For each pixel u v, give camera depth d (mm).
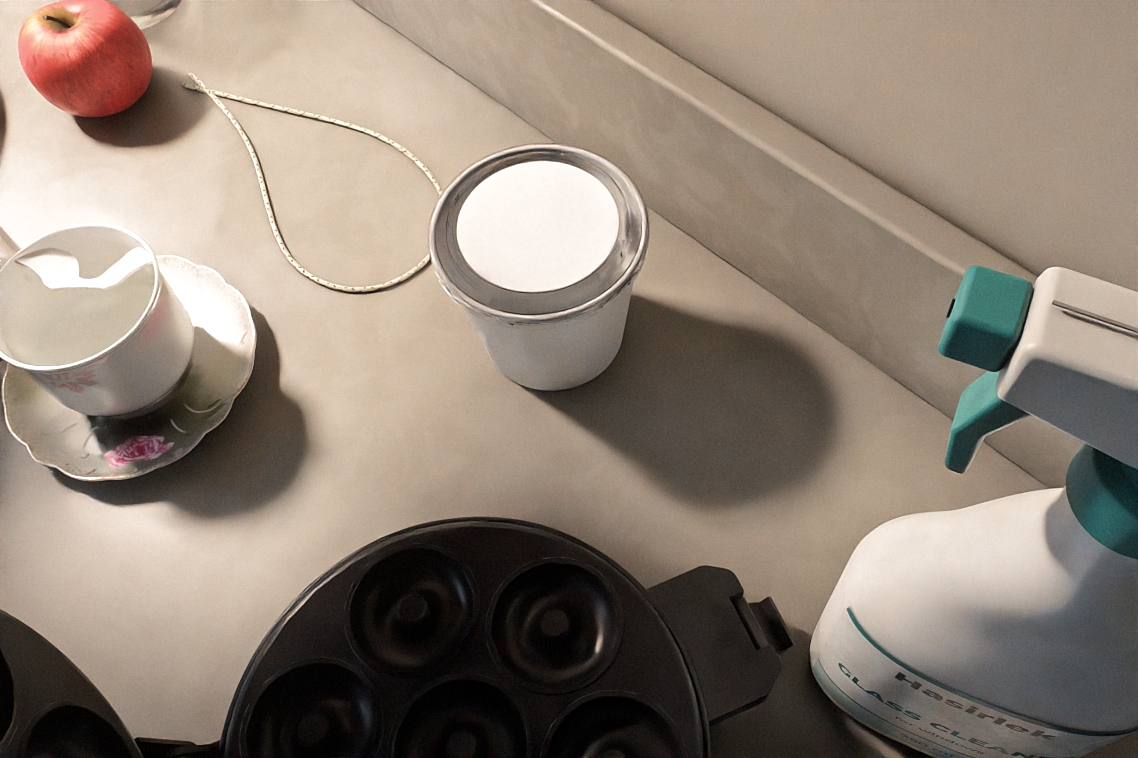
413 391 516
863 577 343
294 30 648
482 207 458
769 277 522
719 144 474
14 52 652
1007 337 209
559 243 446
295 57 636
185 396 513
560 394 510
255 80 628
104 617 467
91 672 455
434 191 578
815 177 443
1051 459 455
